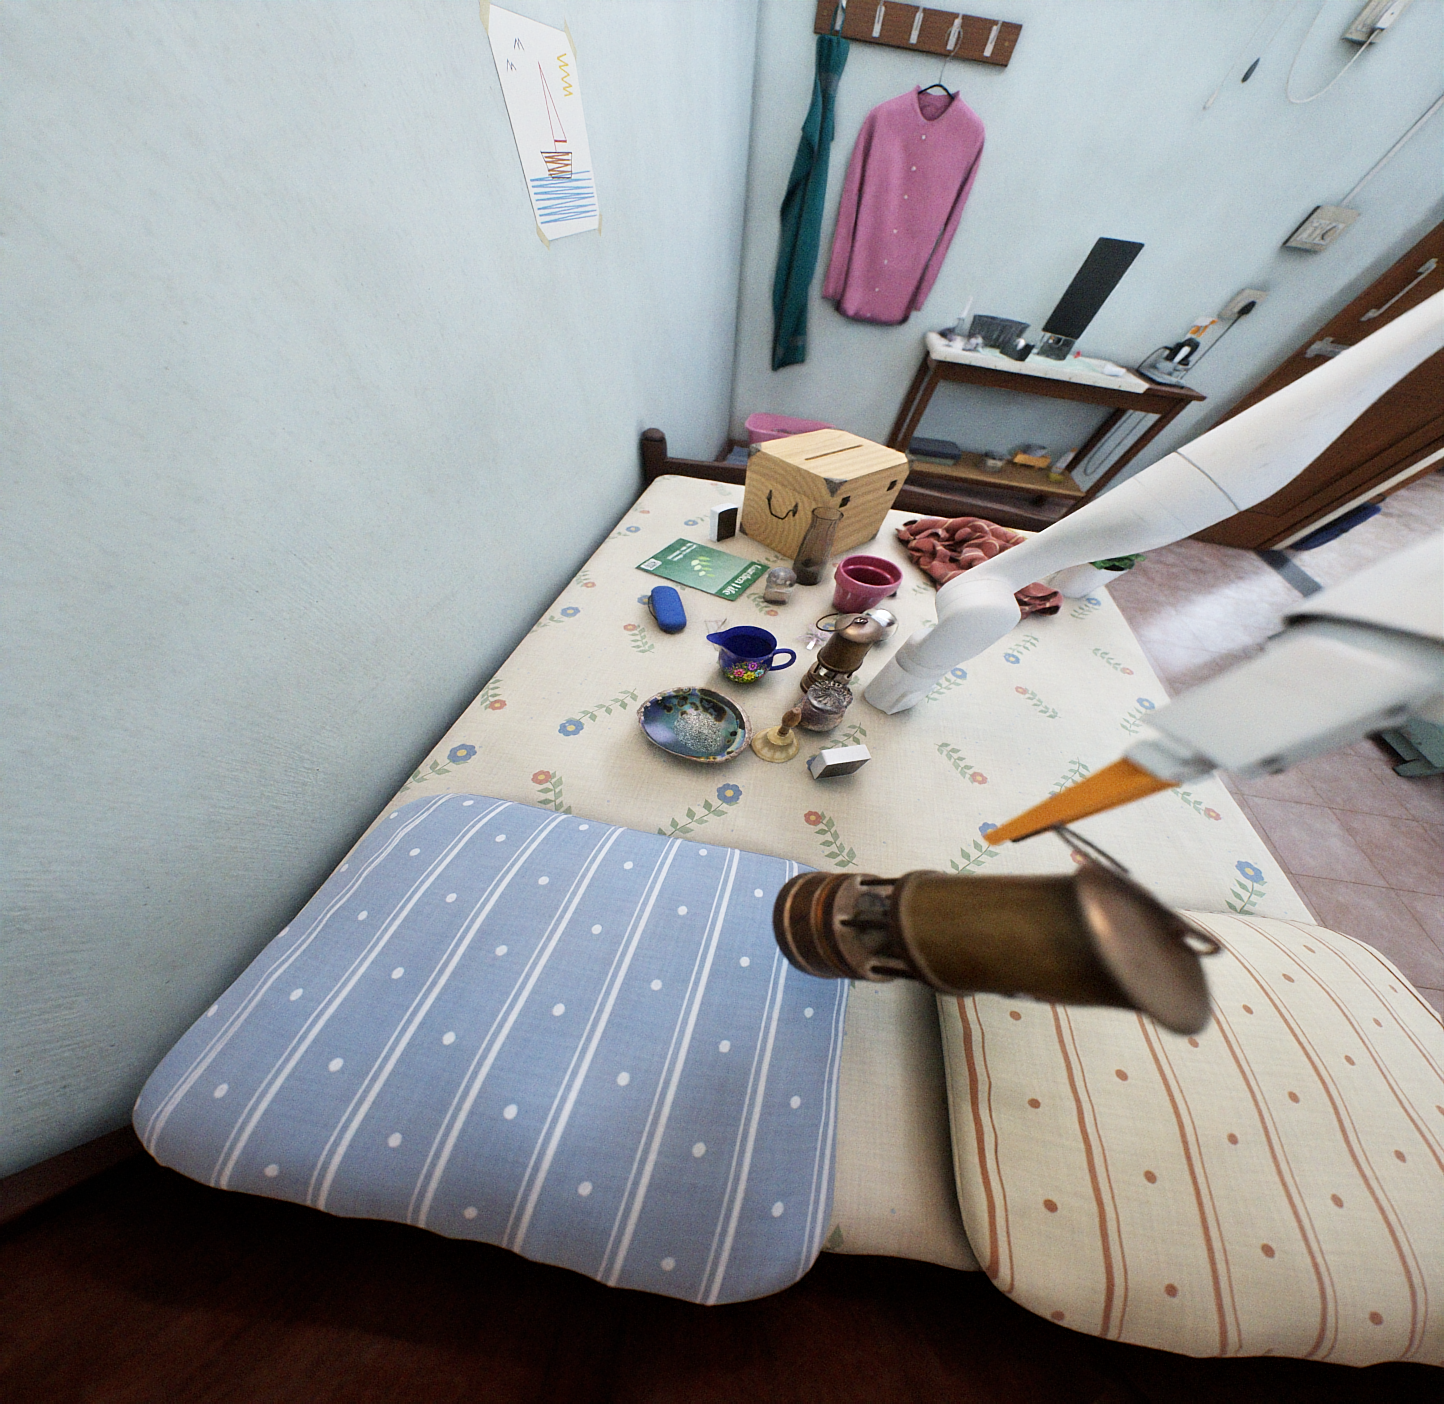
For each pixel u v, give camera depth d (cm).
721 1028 34.6
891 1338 33.1
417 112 44.3
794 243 167.6
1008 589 49.2
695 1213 29.0
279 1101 30.1
